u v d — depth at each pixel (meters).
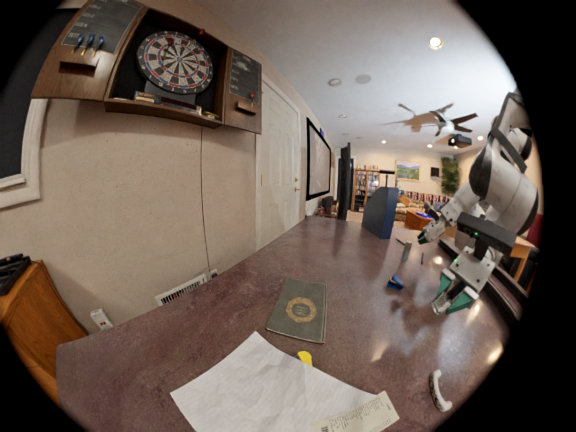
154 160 0.518
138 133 0.431
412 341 0.106
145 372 0.091
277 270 0.463
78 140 0.227
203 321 0.246
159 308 0.253
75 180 0.248
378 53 0.586
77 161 0.243
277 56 0.984
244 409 0.073
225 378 0.125
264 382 0.121
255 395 0.098
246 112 0.769
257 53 0.894
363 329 0.192
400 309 0.200
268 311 0.289
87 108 0.216
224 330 0.230
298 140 1.748
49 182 0.150
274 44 0.817
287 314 0.264
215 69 0.635
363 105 1.633
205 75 0.573
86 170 0.282
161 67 0.379
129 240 0.456
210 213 0.817
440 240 0.391
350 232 0.786
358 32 0.457
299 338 0.206
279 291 0.359
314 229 0.874
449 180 1.883
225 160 0.857
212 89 0.664
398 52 0.444
